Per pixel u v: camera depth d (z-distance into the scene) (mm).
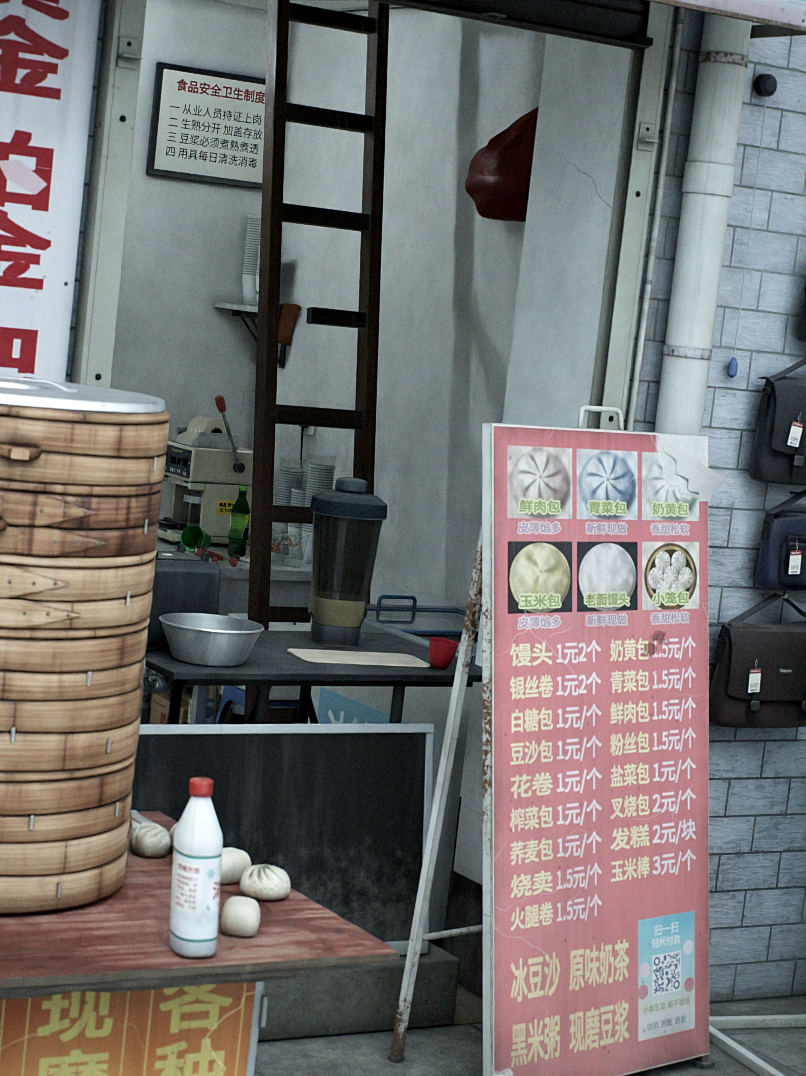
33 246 4569
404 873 5351
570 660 4971
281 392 7835
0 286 4546
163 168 7668
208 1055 3572
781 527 5593
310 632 5795
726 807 5745
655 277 5392
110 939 3431
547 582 4920
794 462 5535
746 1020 5625
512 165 6333
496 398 6701
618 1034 5077
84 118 4584
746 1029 5625
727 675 5575
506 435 4832
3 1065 3394
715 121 5277
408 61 7201
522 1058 4856
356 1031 5258
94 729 3524
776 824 5839
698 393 5353
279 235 6674
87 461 3434
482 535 4817
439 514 6943
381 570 7222
